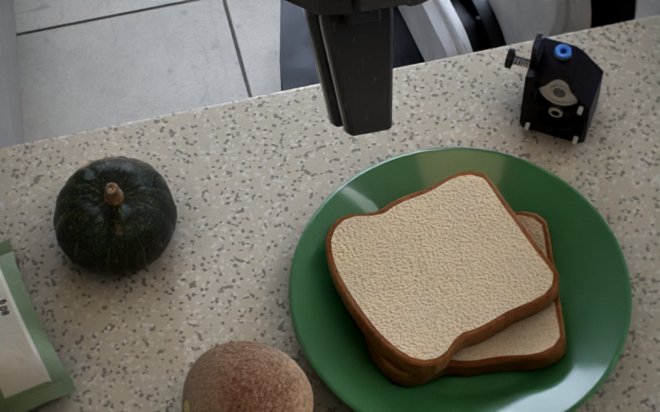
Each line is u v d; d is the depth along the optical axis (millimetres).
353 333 1079
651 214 1131
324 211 1111
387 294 1065
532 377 1062
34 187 1149
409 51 1919
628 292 1076
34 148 1165
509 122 1170
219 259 1119
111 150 1163
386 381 1060
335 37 816
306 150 1161
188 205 1140
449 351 1044
